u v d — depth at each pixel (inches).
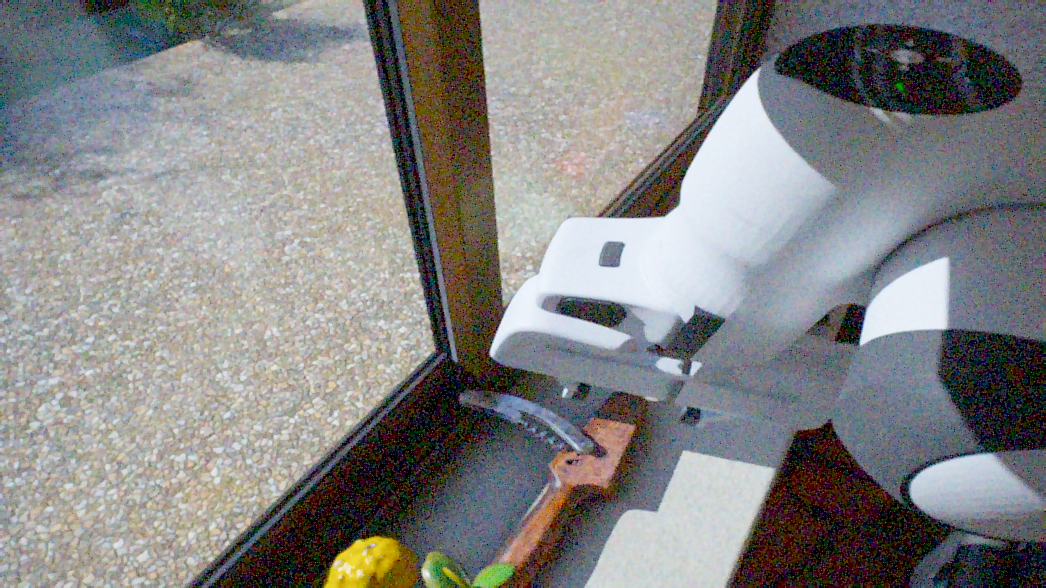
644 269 12.90
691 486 23.22
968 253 9.03
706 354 12.87
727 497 22.84
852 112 8.20
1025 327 7.73
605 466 22.70
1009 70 8.54
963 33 36.24
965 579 19.46
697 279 11.61
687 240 11.49
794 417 16.30
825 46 8.96
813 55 8.87
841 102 8.26
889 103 8.07
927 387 7.78
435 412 25.47
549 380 27.25
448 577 11.86
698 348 12.65
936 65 8.49
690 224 11.10
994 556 19.86
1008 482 7.44
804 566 32.35
